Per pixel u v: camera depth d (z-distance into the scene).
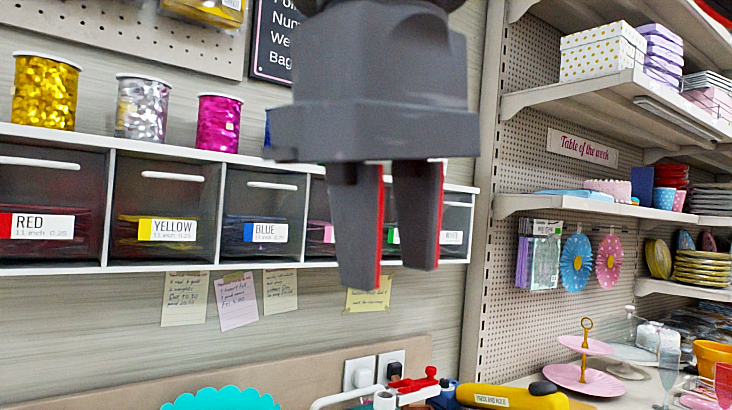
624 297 1.733
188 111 0.754
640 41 1.026
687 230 2.144
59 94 0.552
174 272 0.750
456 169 1.184
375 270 0.192
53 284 0.648
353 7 0.161
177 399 0.707
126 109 0.598
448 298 1.189
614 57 0.970
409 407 0.915
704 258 1.649
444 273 1.174
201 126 0.676
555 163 1.367
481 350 1.179
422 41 0.187
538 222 1.180
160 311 0.741
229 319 0.814
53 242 0.561
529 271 1.202
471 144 0.216
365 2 0.162
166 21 0.710
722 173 2.340
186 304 0.765
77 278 0.666
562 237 1.414
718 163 1.979
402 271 1.080
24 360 0.631
